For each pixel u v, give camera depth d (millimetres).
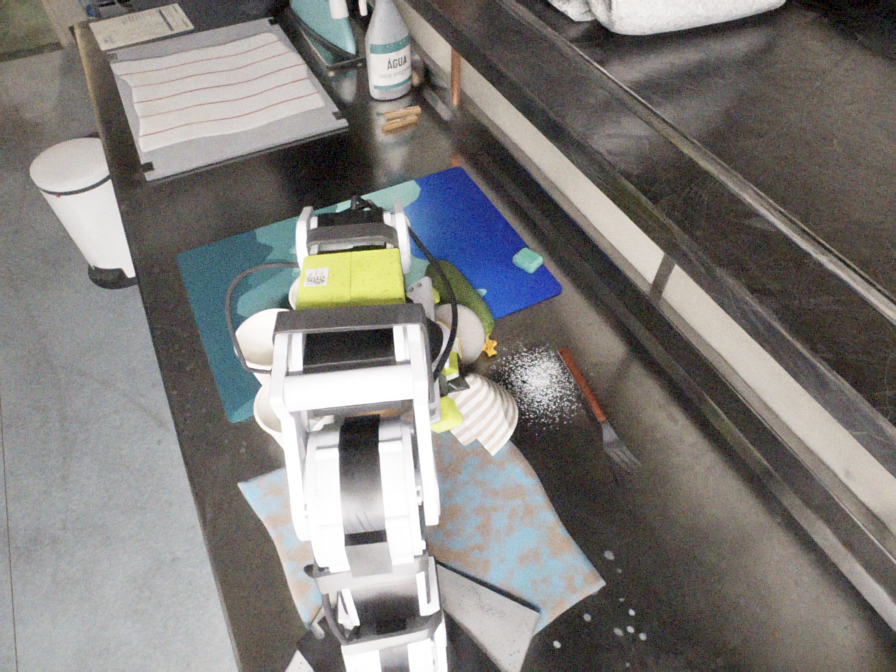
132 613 1466
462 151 1100
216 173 1058
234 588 630
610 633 605
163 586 1506
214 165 1072
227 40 1336
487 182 1046
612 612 618
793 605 623
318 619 600
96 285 2125
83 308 2065
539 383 789
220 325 842
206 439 737
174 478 1684
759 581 637
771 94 376
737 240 294
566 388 786
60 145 1920
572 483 704
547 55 404
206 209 999
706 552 656
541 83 382
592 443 737
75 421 1793
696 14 410
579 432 746
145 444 1748
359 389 294
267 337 759
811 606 622
